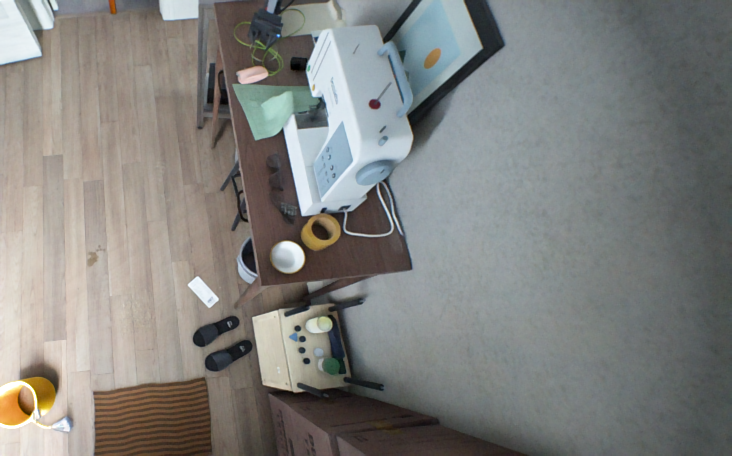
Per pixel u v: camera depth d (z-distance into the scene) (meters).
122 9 2.024
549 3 0.500
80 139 1.796
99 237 1.659
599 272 0.477
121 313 1.567
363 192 0.774
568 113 0.492
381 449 0.657
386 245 0.872
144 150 1.786
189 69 1.923
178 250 1.649
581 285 0.500
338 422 0.871
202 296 1.592
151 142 1.799
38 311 1.563
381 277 1.012
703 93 0.366
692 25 0.369
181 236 1.667
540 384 0.577
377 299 1.047
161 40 1.973
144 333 1.545
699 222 0.379
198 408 1.462
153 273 1.618
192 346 1.534
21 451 1.414
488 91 0.610
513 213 0.590
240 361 1.521
